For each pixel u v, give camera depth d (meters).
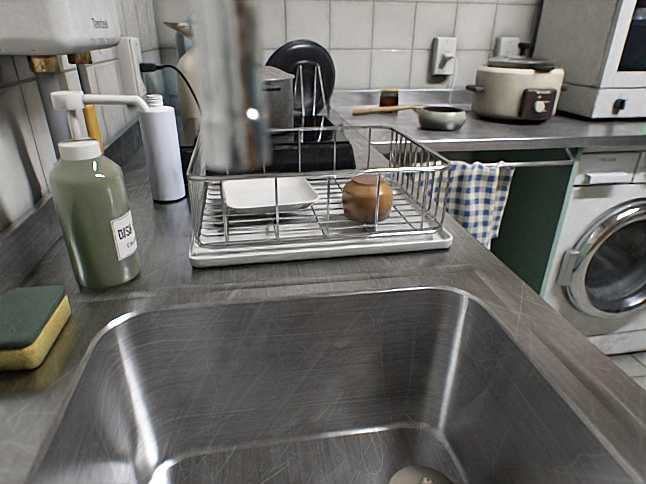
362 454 0.511
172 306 0.442
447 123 1.211
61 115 0.500
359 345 0.496
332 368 0.502
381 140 1.122
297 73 1.145
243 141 0.154
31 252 0.506
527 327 0.415
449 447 0.519
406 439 0.531
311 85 1.195
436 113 1.212
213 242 0.528
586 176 1.309
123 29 1.012
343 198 0.594
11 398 0.329
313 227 0.615
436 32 1.567
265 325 0.466
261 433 0.520
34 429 0.304
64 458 0.314
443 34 1.574
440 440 0.529
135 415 0.452
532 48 1.649
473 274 0.504
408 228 0.615
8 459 0.282
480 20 1.575
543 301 0.460
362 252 0.543
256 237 0.583
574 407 0.330
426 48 1.585
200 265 0.510
